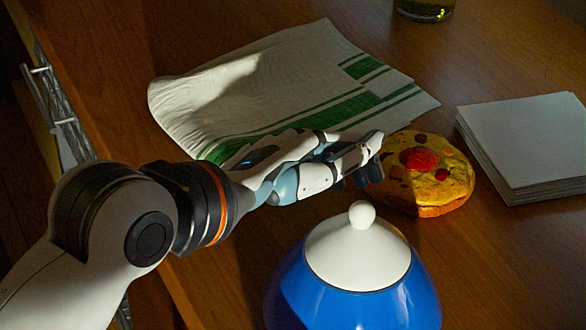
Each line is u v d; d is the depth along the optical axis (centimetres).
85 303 51.1
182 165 58.3
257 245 74.6
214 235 58.4
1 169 202.0
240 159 65.2
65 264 52.2
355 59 96.0
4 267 178.2
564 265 73.5
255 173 61.3
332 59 96.1
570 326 68.5
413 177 78.1
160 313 101.7
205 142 82.6
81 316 51.1
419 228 76.5
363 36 100.4
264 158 63.4
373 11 104.7
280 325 63.7
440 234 76.0
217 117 87.1
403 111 89.3
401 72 95.0
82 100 90.0
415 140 82.1
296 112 87.7
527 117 85.6
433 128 87.5
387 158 80.1
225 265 72.7
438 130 87.3
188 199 55.7
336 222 62.3
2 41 204.2
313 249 62.3
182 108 86.4
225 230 58.9
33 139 210.6
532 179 78.4
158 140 85.2
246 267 72.6
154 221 52.4
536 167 79.8
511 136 83.3
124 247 51.5
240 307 69.3
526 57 97.7
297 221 76.9
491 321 68.7
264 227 76.3
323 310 61.0
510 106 86.9
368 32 101.1
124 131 86.2
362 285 60.3
